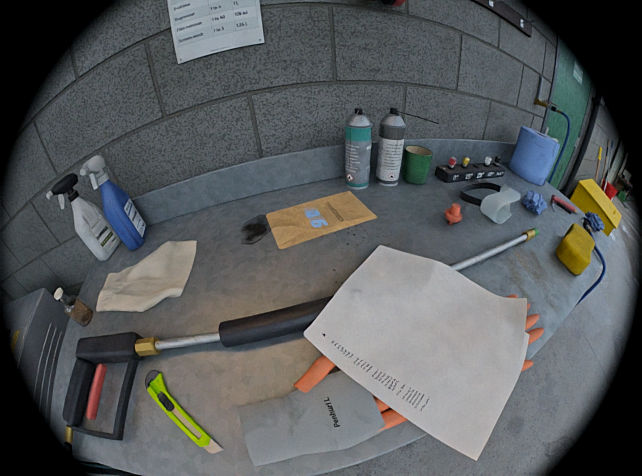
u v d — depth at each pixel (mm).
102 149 381
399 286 314
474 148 644
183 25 261
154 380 237
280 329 276
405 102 548
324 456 181
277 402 224
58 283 567
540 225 424
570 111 629
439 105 568
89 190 430
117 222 392
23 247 375
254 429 196
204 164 534
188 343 267
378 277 328
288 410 212
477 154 667
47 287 546
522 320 237
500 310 268
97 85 261
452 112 593
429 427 184
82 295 356
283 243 432
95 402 177
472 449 153
